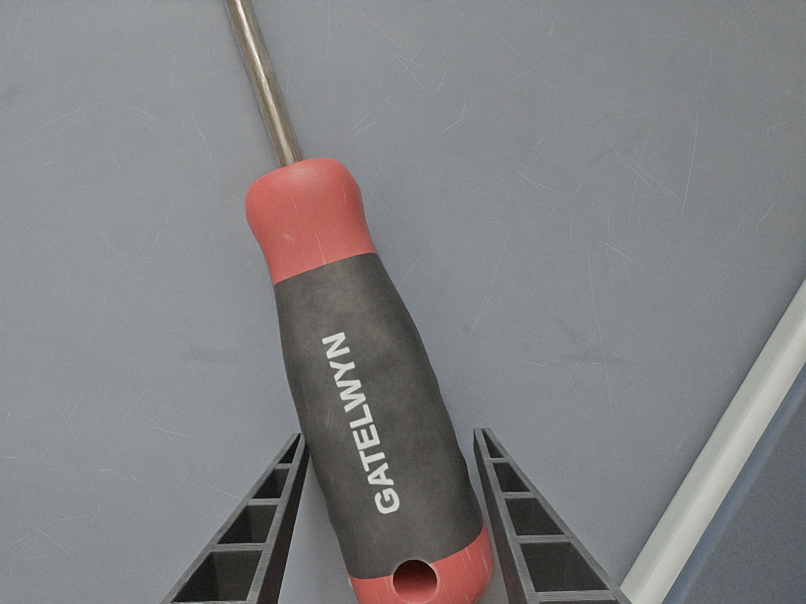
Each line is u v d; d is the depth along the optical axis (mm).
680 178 157
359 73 149
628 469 155
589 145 155
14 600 139
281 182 122
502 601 151
